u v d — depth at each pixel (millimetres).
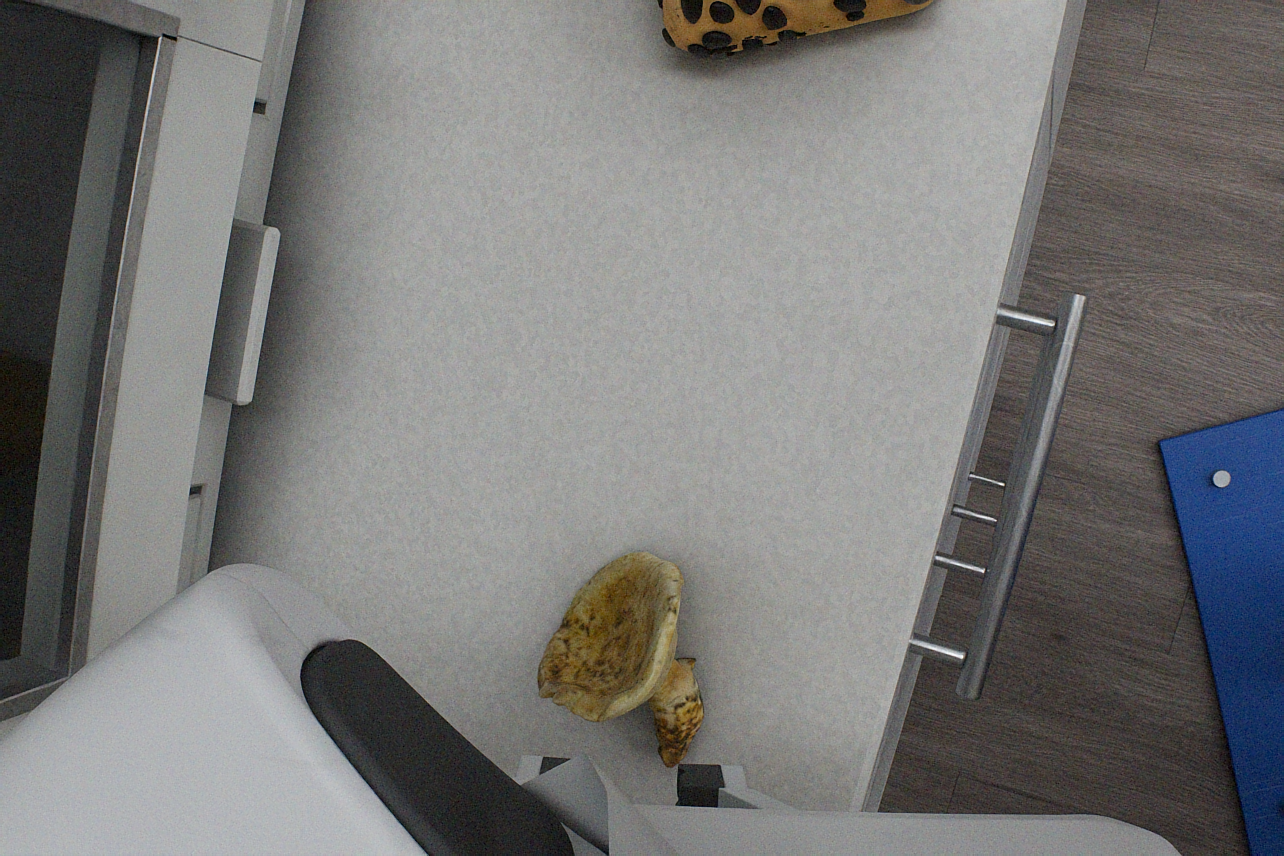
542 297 394
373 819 88
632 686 342
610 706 340
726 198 370
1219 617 1131
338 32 413
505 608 408
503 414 402
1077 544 1186
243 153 355
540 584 403
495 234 398
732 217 370
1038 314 422
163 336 343
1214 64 1101
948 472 355
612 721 398
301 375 429
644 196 379
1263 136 1091
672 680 370
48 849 92
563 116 386
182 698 92
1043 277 1177
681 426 381
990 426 1208
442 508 413
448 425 410
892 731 1149
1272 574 1110
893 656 363
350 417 423
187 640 93
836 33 354
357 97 412
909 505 358
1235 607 1125
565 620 394
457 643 416
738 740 383
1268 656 1116
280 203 427
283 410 433
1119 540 1171
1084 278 1163
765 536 375
